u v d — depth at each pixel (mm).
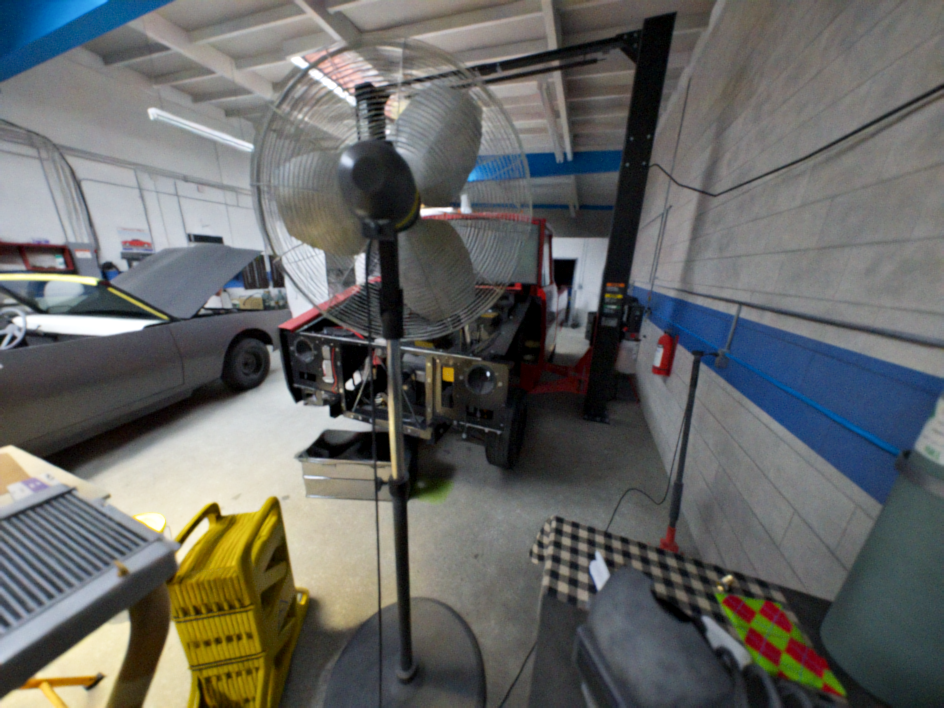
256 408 3509
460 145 854
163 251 4236
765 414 1429
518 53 3722
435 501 2212
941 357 774
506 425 2232
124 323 2903
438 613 1471
